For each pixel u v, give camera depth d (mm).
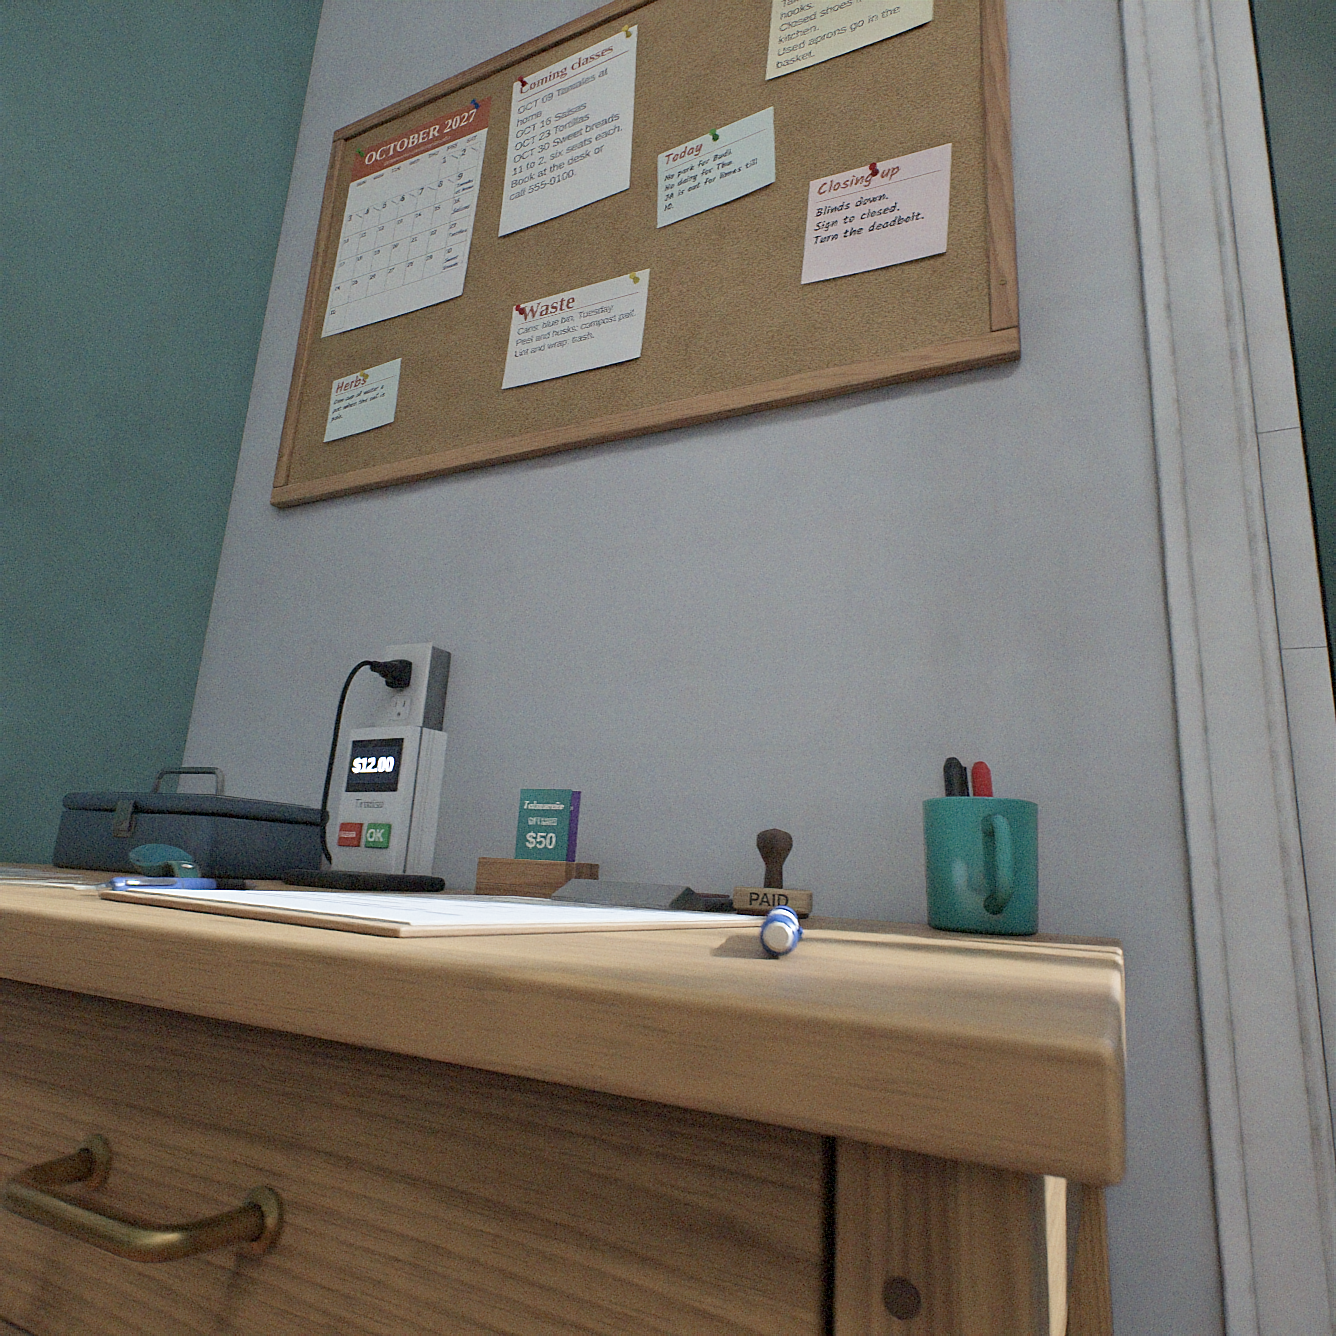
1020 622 762
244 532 1297
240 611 1258
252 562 1272
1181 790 678
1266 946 621
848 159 944
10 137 1083
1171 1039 645
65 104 1144
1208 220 756
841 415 889
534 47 1220
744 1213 222
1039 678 745
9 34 1089
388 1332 260
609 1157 242
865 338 884
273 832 892
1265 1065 606
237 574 1281
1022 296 831
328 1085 292
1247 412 705
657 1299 227
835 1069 196
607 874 889
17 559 1064
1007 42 888
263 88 1425
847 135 952
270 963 281
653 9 1139
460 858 978
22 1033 372
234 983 286
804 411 910
